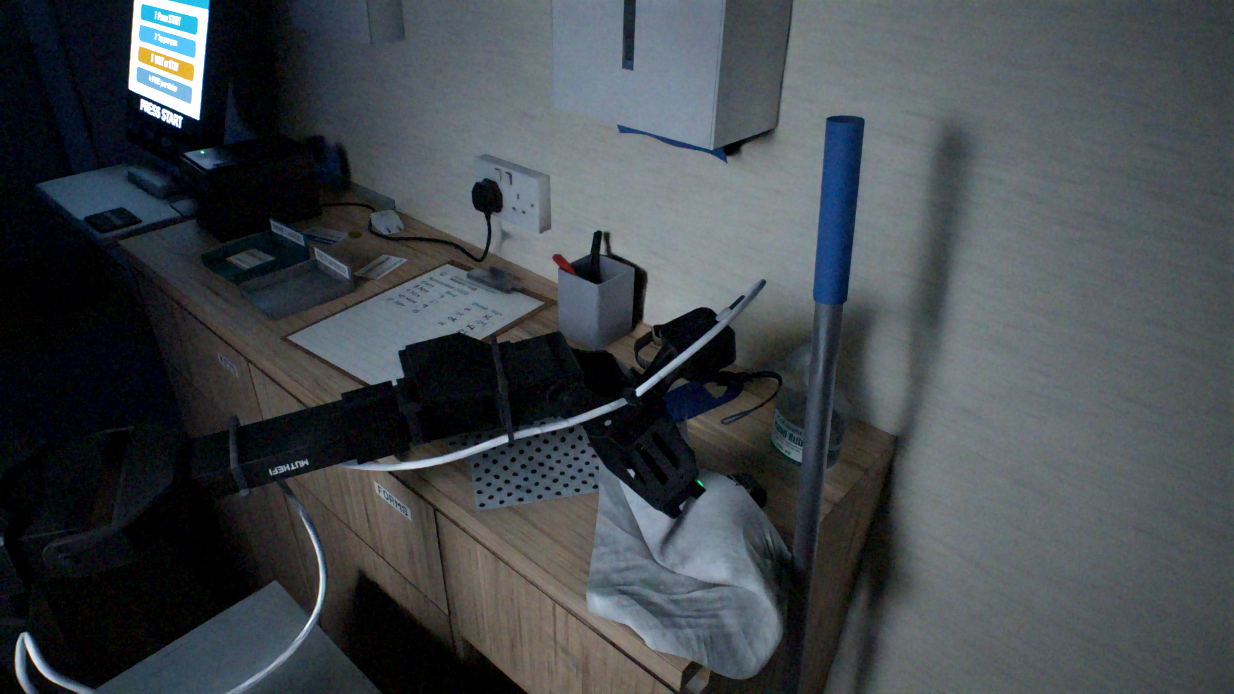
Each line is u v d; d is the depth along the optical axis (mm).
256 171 1287
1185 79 585
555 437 862
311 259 1251
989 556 874
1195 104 587
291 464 464
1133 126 622
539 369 506
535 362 511
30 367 2548
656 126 799
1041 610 855
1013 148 692
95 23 2174
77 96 2531
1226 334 633
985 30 669
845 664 1104
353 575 1142
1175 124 601
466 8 1102
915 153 755
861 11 736
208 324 1114
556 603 744
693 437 885
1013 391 781
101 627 1687
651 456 604
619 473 590
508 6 1046
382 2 1170
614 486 807
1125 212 650
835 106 792
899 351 852
